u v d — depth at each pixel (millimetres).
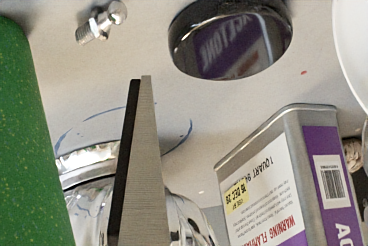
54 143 416
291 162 449
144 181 79
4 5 273
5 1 270
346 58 320
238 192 504
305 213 435
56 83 346
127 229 72
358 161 561
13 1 272
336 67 419
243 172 499
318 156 452
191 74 347
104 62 339
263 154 477
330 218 437
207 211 1126
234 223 509
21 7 277
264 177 475
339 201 448
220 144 495
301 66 404
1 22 277
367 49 327
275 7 312
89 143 431
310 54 392
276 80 414
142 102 94
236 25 312
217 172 533
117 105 390
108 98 378
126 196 77
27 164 249
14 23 284
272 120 467
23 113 260
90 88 361
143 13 307
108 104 385
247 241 493
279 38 334
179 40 313
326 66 414
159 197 77
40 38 303
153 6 304
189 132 456
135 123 90
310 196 436
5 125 251
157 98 395
